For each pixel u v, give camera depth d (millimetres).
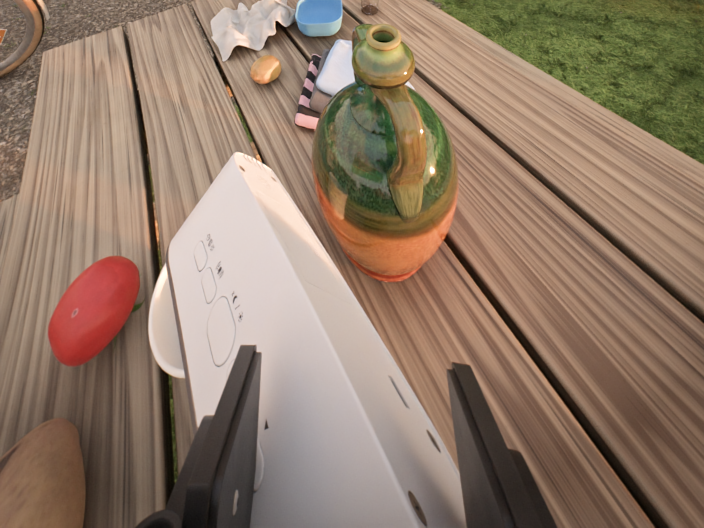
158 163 512
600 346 351
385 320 362
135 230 447
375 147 306
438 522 107
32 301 411
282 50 678
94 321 339
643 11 1869
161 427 333
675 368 344
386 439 114
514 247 403
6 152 1505
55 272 428
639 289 380
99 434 336
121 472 320
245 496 111
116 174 507
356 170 307
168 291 311
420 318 362
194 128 551
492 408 324
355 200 307
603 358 346
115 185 495
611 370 341
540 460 308
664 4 1901
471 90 566
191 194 471
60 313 343
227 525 96
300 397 123
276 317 140
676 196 443
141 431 332
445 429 317
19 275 432
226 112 569
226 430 100
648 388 335
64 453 300
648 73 1560
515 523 86
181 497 97
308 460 115
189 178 488
